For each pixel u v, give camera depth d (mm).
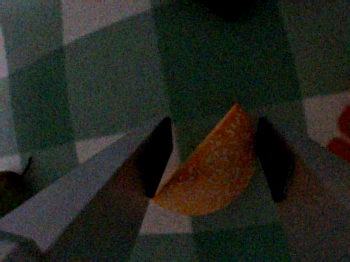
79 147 104
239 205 86
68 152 106
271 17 77
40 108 110
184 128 90
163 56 90
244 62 82
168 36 88
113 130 98
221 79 85
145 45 91
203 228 91
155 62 91
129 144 52
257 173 84
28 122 114
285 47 77
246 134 65
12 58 115
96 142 101
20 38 112
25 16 110
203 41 85
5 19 114
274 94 80
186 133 90
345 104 72
